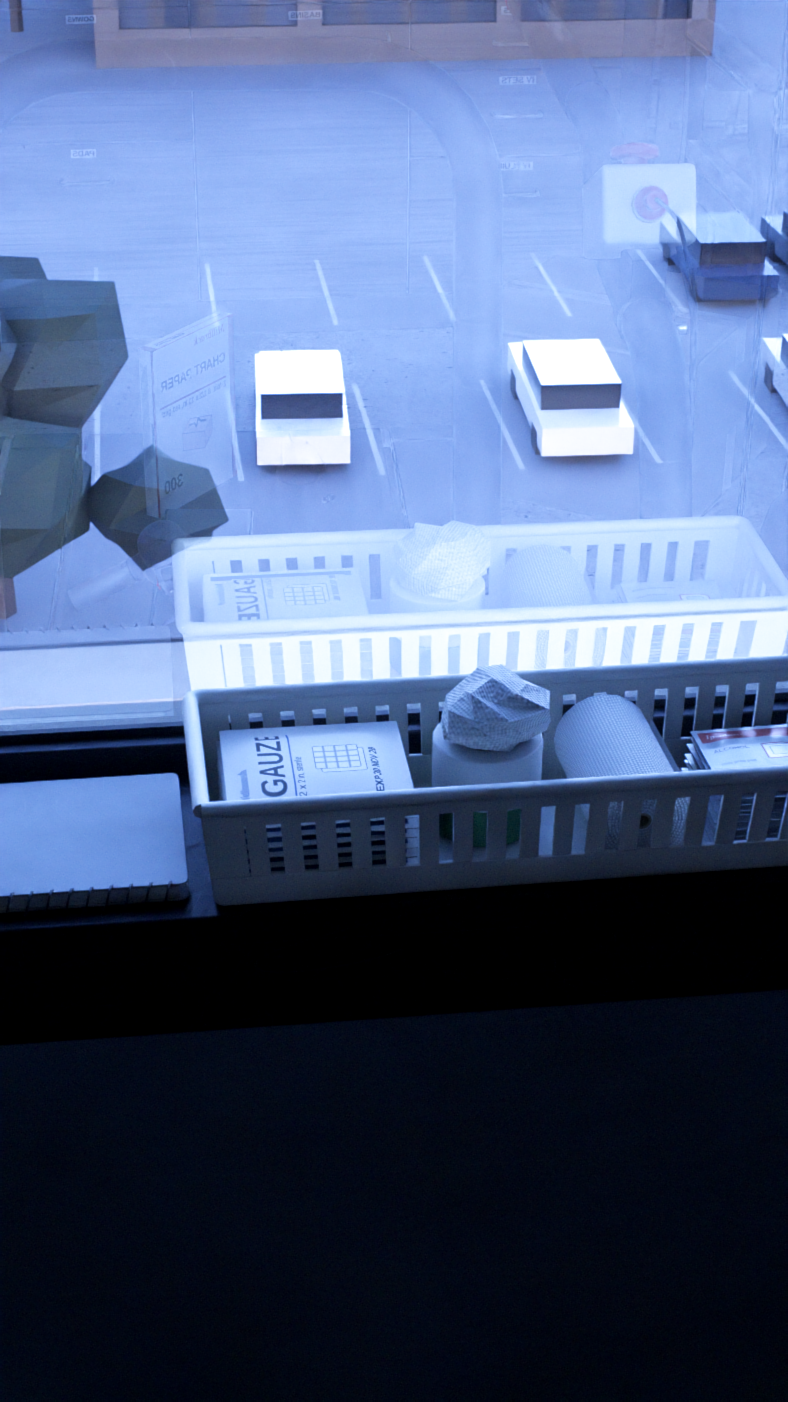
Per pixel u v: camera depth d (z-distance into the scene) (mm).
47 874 908
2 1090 932
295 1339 1024
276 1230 990
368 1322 1025
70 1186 962
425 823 893
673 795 903
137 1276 993
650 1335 1052
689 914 928
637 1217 1014
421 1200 992
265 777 914
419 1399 1053
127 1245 983
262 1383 1035
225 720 966
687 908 926
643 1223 1016
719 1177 1008
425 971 925
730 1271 1038
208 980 913
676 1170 1003
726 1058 974
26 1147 949
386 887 910
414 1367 1043
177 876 907
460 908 911
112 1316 1003
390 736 954
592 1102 977
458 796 885
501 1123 976
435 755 934
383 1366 1040
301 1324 1020
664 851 919
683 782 896
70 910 901
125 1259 987
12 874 907
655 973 941
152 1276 994
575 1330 1044
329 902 908
